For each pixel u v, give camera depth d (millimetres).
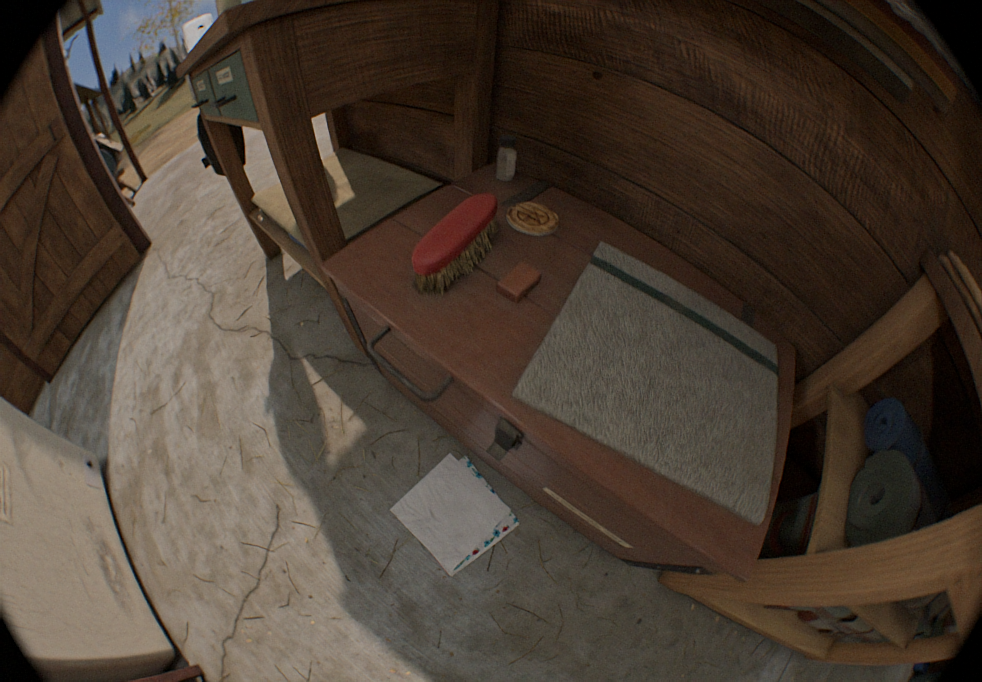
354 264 472
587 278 466
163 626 346
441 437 770
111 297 942
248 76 238
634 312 442
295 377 822
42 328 475
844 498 283
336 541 616
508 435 386
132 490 540
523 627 547
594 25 354
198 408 732
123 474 554
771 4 113
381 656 482
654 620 543
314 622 499
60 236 456
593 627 544
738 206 447
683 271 522
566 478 417
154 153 2533
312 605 523
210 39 162
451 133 770
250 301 954
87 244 662
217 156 651
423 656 494
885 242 231
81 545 229
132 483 552
